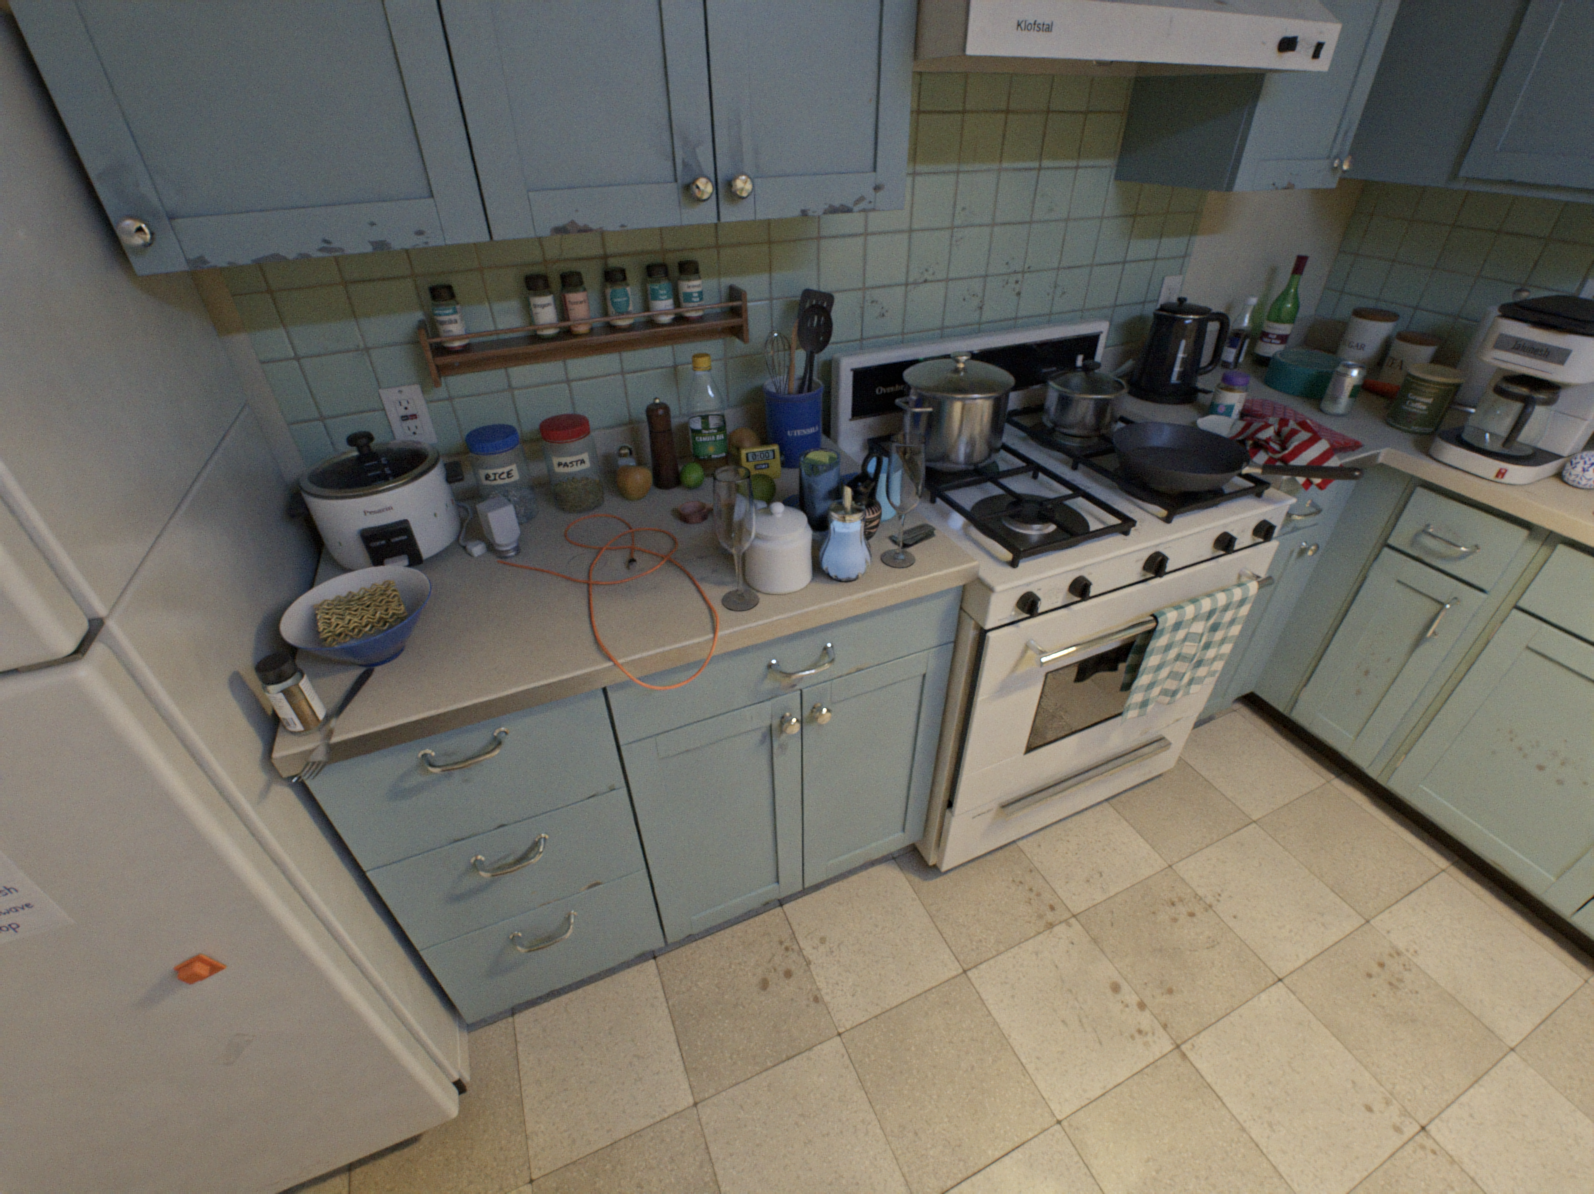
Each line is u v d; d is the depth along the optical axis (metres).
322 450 1.216
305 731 0.837
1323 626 1.774
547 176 0.883
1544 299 1.289
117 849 0.656
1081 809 1.806
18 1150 0.807
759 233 1.325
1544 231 1.586
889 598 1.096
